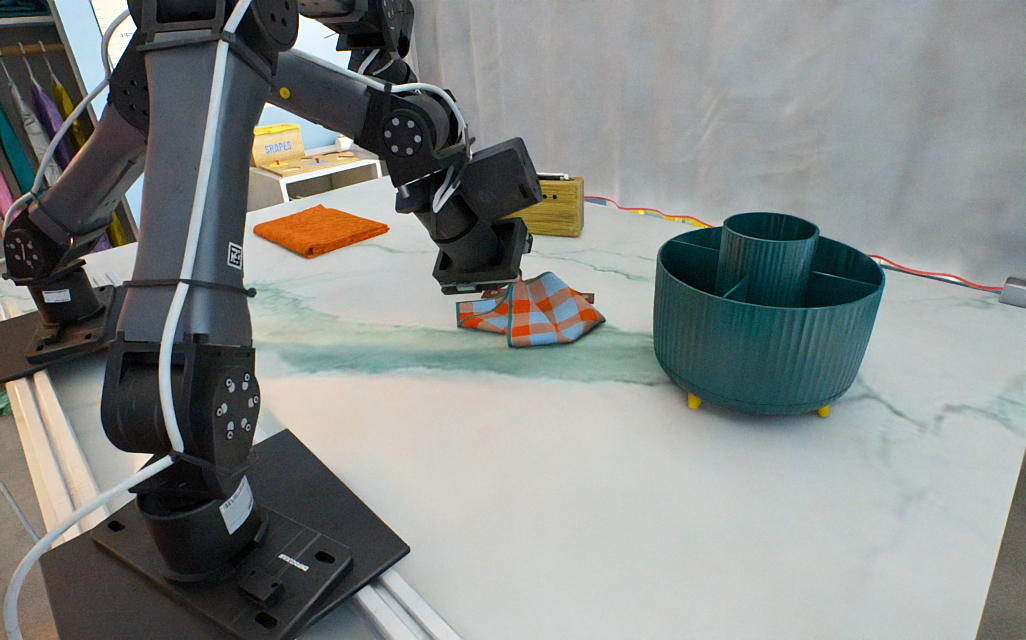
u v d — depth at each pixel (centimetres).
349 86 50.3
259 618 32.9
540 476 47.9
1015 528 137.2
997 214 69.8
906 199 77.6
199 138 33.4
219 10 33.5
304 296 82.6
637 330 68.8
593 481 47.0
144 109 51.9
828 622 35.0
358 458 51.0
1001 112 67.0
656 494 45.3
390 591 35.5
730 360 48.2
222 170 34.0
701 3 88.1
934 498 43.2
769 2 80.4
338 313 77.1
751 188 92.6
